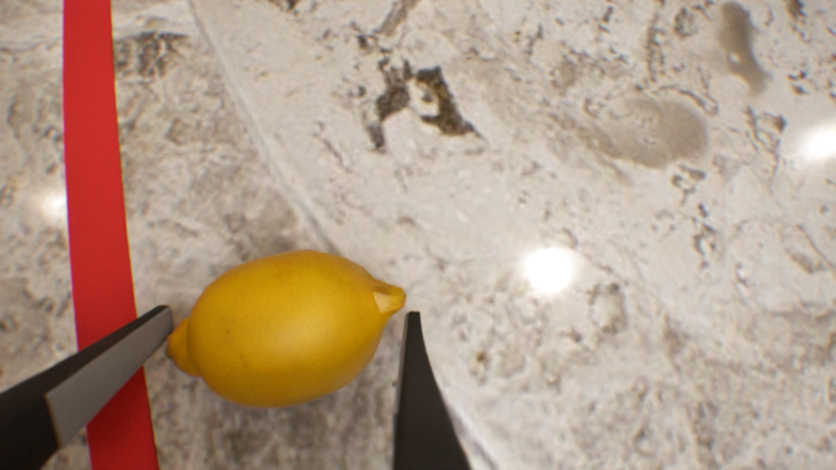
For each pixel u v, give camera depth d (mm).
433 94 222
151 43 221
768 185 220
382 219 201
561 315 194
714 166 221
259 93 216
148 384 174
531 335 190
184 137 207
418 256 197
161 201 197
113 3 227
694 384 188
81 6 225
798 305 202
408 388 115
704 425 184
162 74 216
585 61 234
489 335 189
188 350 148
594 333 192
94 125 205
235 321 138
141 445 167
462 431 177
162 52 219
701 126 227
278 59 222
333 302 143
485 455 175
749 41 248
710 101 232
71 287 183
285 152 207
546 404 182
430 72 225
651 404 185
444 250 199
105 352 129
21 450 98
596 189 212
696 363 191
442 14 237
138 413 171
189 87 214
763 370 192
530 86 227
